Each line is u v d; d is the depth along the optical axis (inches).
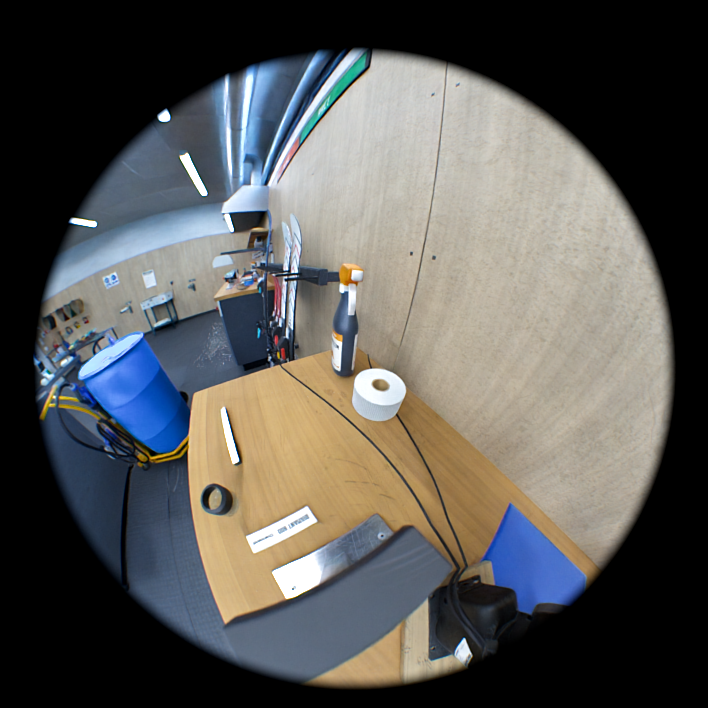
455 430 11.69
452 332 10.11
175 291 90.93
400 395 11.78
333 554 4.71
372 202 10.71
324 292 23.70
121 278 44.68
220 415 10.33
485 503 6.68
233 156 22.23
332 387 14.54
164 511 16.18
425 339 12.24
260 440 9.56
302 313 35.23
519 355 6.61
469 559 4.10
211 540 3.83
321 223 18.32
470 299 8.25
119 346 14.14
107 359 10.74
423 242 9.18
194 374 58.38
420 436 11.21
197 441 8.10
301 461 8.98
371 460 9.56
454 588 2.25
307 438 10.34
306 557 4.41
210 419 9.81
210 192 51.32
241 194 33.30
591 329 2.78
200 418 9.60
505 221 4.46
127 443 15.94
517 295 5.76
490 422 9.03
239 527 4.98
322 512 6.71
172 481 23.25
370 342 18.27
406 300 12.50
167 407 26.12
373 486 8.19
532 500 5.81
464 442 10.73
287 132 19.15
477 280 7.41
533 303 5.14
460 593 2.08
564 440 4.43
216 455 7.84
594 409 2.93
